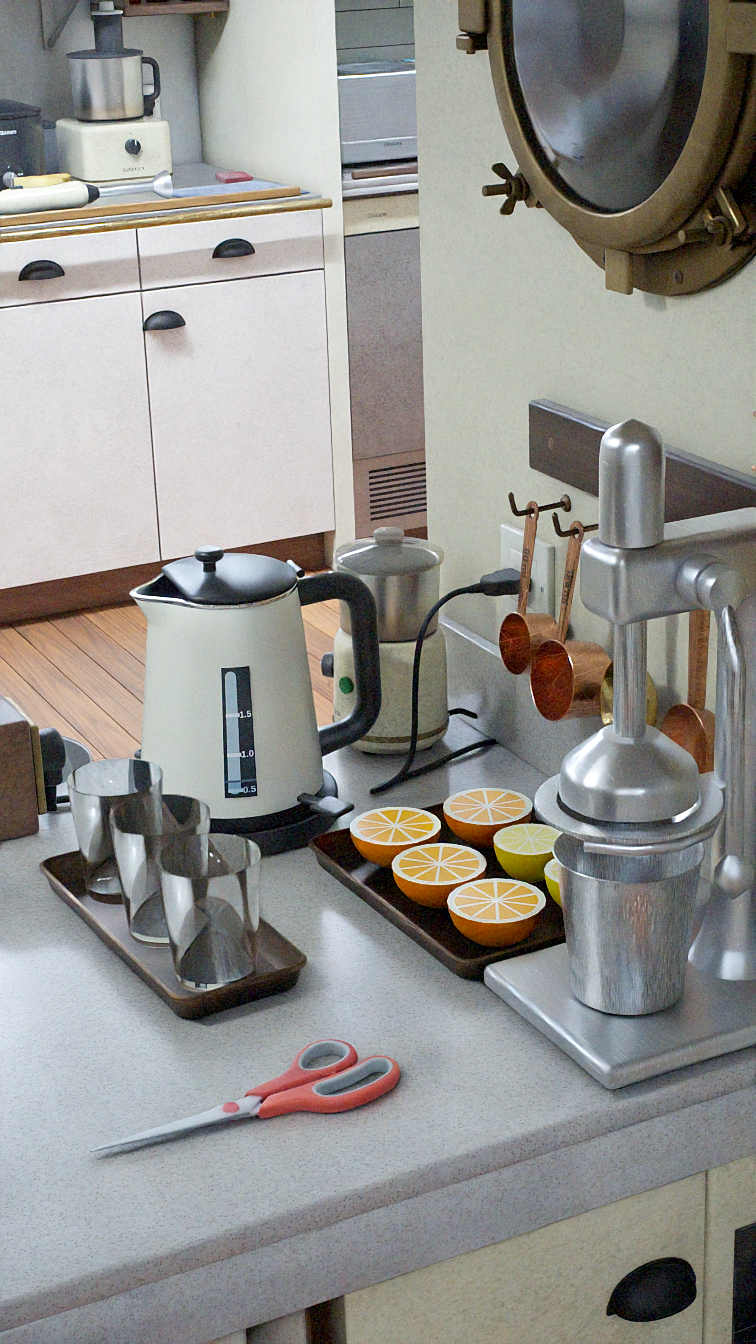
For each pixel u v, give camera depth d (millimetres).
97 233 4647
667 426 1653
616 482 1351
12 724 1784
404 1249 1355
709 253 1544
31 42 5154
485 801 1767
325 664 1979
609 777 1404
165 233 4716
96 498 4834
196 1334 1300
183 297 4781
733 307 1548
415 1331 1407
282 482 5037
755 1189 1513
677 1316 1517
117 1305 1266
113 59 4947
